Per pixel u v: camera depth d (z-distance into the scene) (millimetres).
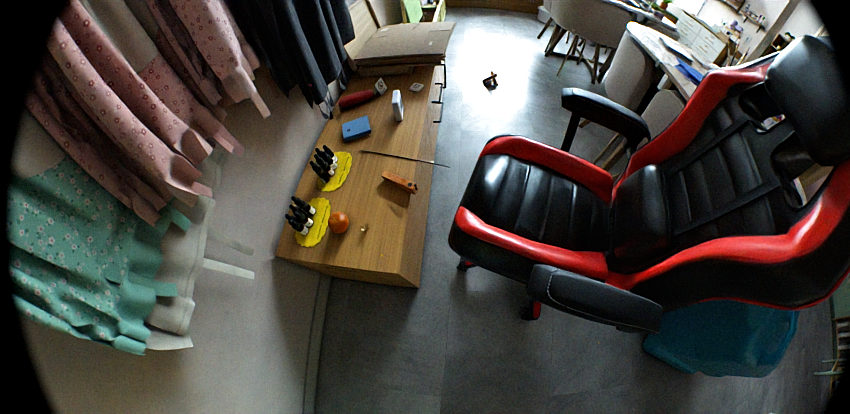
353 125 772
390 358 827
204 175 334
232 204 445
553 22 2015
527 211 596
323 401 744
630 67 611
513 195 617
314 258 595
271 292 595
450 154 1214
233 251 452
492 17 2115
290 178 676
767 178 128
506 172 650
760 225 138
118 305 118
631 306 289
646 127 465
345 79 842
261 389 478
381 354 834
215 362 345
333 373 800
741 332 289
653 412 587
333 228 580
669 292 296
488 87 1456
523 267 527
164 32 128
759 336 234
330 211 653
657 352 652
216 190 374
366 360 824
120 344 99
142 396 134
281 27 381
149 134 144
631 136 517
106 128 94
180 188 205
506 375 774
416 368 807
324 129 807
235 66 262
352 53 869
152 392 159
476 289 927
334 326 885
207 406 278
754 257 127
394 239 606
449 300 915
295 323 707
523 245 531
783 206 98
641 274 371
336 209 654
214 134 313
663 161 412
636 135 504
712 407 482
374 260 585
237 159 444
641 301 291
